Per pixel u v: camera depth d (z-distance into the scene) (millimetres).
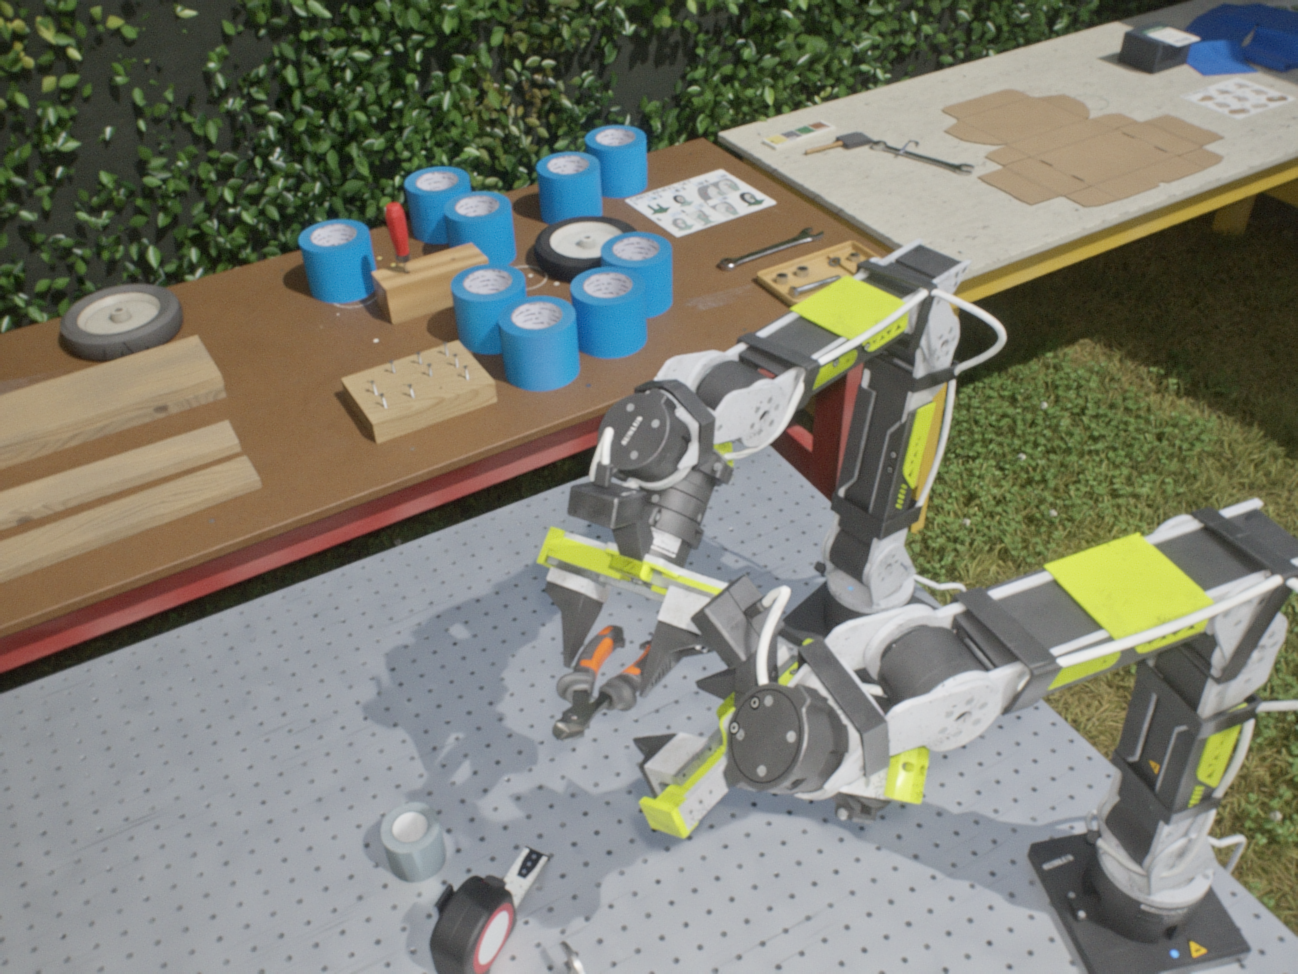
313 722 1270
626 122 2549
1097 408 2983
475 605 1391
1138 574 740
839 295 1018
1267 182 2547
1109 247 2374
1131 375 3089
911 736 675
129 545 1610
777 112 2726
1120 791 966
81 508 1674
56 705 1291
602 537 1477
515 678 1302
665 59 2532
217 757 1231
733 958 1044
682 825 744
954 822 1145
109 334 1953
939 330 1062
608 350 1920
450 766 1213
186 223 2190
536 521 1504
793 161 2488
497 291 1986
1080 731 2217
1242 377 3066
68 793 1201
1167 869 959
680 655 915
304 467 1732
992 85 2777
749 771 681
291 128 2194
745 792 1178
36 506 1651
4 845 1156
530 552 1459
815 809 1161
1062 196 2327
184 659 1338
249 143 2169
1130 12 3214
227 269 2266
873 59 2833
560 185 2230
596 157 2337
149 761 1229
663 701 1271
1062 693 2284
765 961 1041
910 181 2399
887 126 2613
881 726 652
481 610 1384
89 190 2069
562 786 1190
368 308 2075
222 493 1667
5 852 1149
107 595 1554
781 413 946
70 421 1773
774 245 2193
